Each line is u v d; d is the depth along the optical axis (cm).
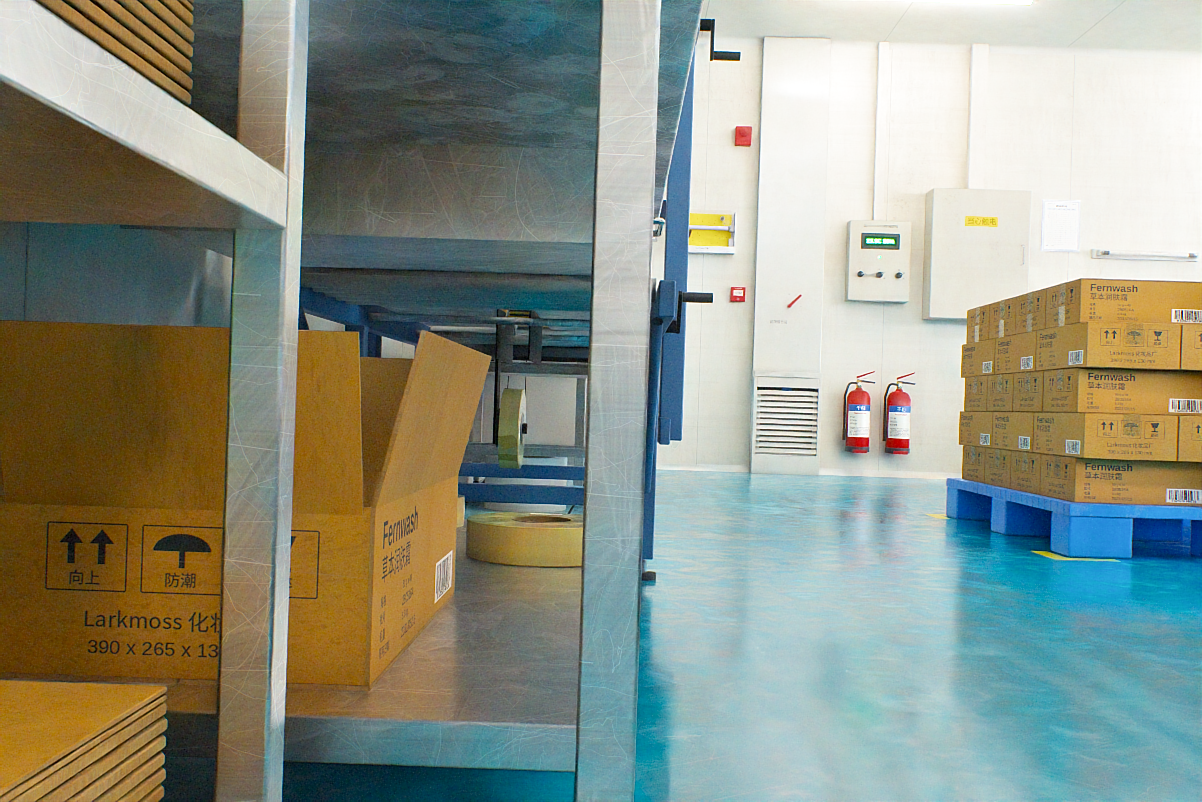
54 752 45.6
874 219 702.3
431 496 99.5
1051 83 705.2
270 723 60.4
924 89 706.2
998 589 251.2
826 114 699.5
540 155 143.3
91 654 76.9
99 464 76.2
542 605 111.7
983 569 283.9
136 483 76.5
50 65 35.2
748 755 123.7
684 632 190.8
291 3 60.4
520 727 70.2
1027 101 705.3
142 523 76.9
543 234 143.2
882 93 702.5
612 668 69.9
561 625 101.9
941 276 687.1
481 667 84.7
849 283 695.4
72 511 77.0
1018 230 686.5
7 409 75.4
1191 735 137.7
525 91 117.6
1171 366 317.3
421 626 96.6
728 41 707.3
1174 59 704.2
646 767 118.4
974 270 686.8
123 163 43.9
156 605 76.9
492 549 139.9
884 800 110.7
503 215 143.3
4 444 76.0
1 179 48.2
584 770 69.9
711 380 707.2
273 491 60.2
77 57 36.9
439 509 104.2
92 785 49.0
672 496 487.7
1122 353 317.5
